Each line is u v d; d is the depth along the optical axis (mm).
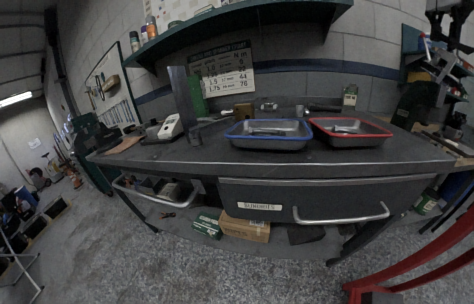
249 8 311
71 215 965
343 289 366
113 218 1028
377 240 524
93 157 398
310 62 496
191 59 608
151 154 287
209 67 619
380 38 291
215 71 626
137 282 512
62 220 841
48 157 2095
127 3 398
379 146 169
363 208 187
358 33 330
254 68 583
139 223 996
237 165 197
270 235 649
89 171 1058
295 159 182
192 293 507
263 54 534
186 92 267
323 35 396
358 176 153
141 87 775
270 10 323
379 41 302
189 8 417
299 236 581
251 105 392
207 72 636
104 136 440
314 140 230
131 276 540
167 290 506
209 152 246
